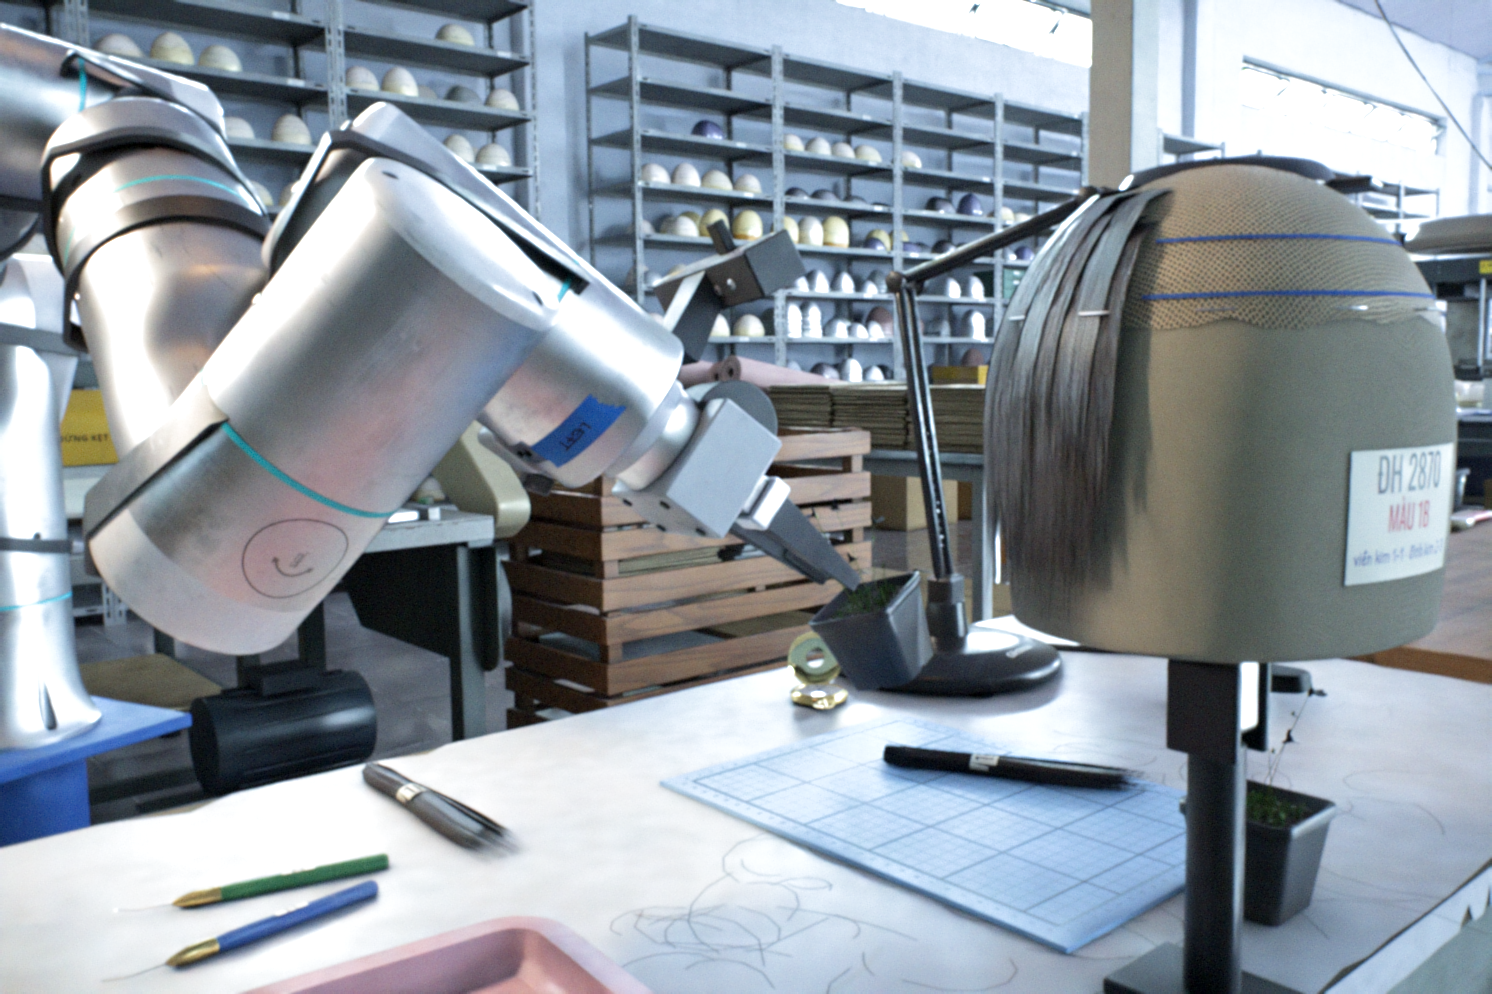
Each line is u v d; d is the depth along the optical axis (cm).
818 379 426.4
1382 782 75.5
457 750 84.6
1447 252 127.9
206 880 63.5
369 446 49.2
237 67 517.7
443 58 606.1
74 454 230.1
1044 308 43.8
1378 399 40.2
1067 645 110.8
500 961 52.5
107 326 56.2
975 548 339.5
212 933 57.4
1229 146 1152.0
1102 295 41.8
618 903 60.0
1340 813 70.5
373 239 46.8
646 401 60.4
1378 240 42.4
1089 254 44.1
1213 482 39.9
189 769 241.0
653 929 57.2
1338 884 61.0
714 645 229.3
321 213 54.2
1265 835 55.5
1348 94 1331.9
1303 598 40.2
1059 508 42.6
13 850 67.9
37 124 71.7
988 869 62.7
